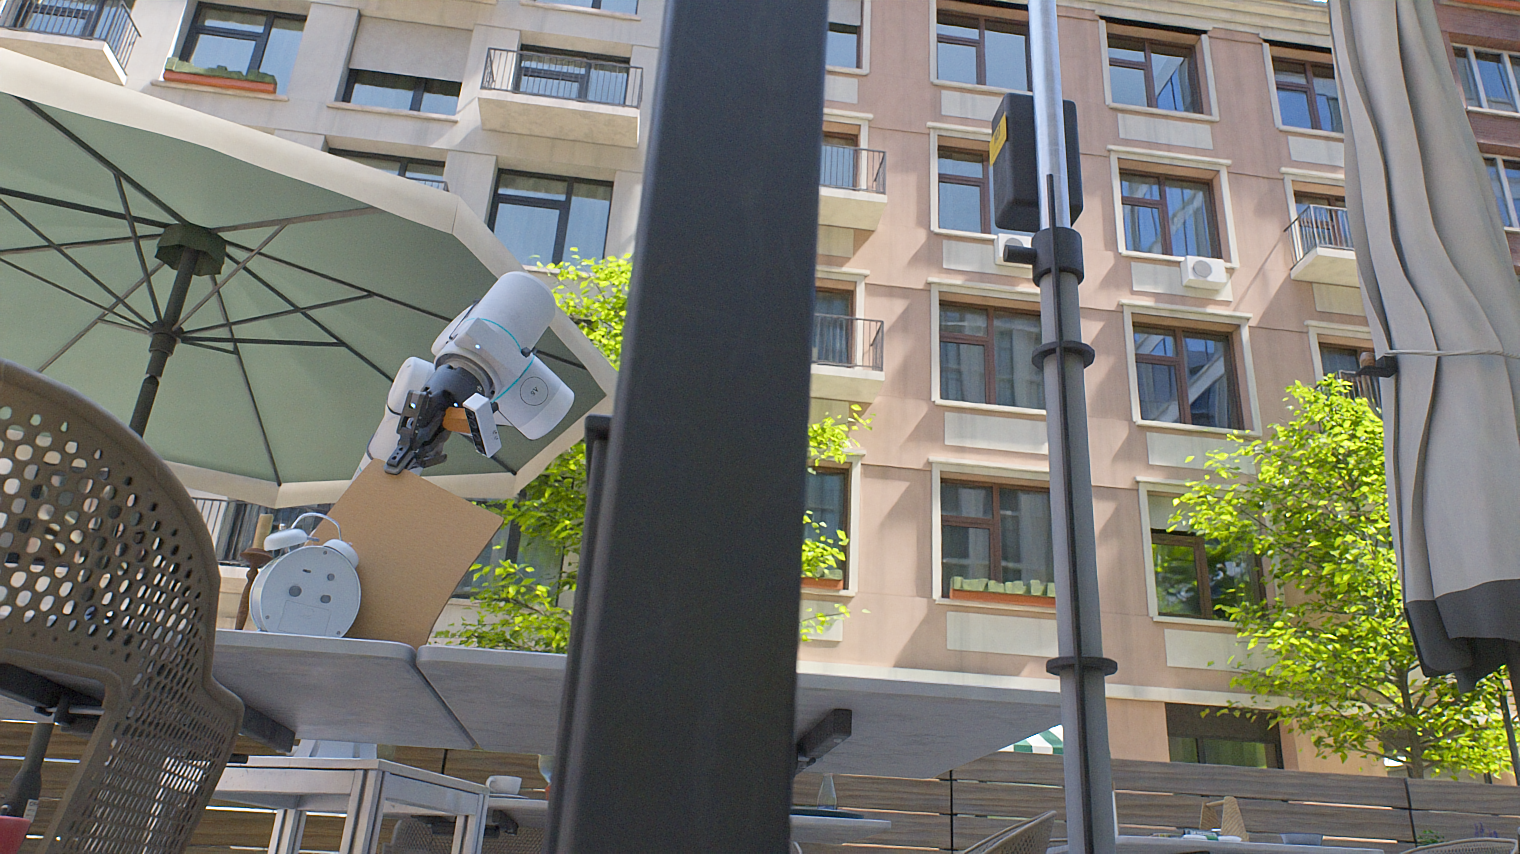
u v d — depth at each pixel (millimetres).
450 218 2987
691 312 434
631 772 362
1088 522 1061
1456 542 1887
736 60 489
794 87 489
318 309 4244
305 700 1490
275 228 3746
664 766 365
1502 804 4943
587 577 687
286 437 4924
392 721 1630
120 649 830
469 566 1379
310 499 5124
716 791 365
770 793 369
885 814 4565
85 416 797
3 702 1631
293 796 2236
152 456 829
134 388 4604
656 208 450
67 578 793
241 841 4203
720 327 434
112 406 4682
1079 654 996
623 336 477
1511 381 1965
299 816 2255
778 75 490
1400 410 2045
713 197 458
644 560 391
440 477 5012
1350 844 4779
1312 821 4797
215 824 4214
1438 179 2163
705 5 498
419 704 1478
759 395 426
